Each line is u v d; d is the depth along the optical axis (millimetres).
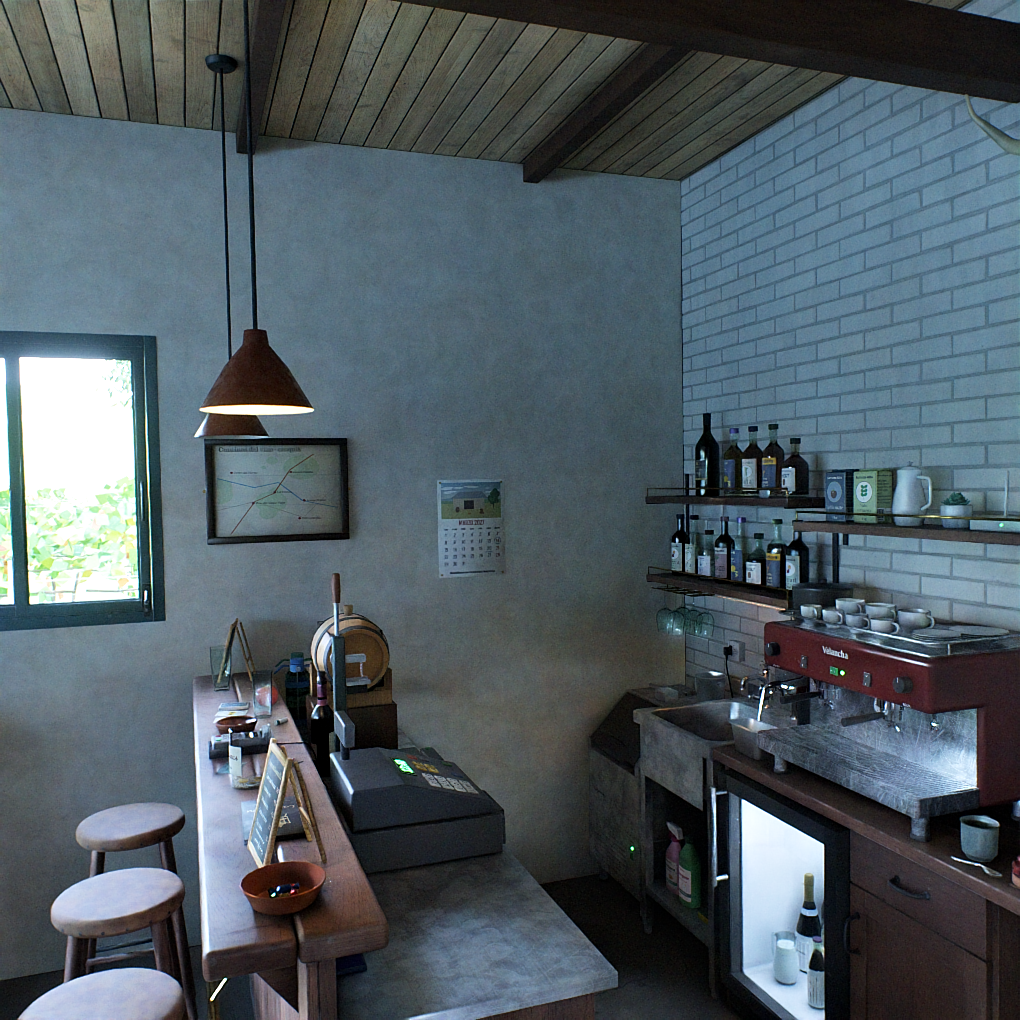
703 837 3749
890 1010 2347
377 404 3747
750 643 3779
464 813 2195
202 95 3183
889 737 2551
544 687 4041
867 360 3083
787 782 2702
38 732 3359
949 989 2159
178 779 3531
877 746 2597
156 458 3464
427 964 1715
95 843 2795
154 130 3425
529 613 4006
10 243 3275
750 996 2885
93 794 3430
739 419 3804
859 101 3082
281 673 3651
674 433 4221
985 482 2644
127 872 2531
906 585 2947
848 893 2497
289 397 1879
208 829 1938
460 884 2054
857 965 2448
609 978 1670
